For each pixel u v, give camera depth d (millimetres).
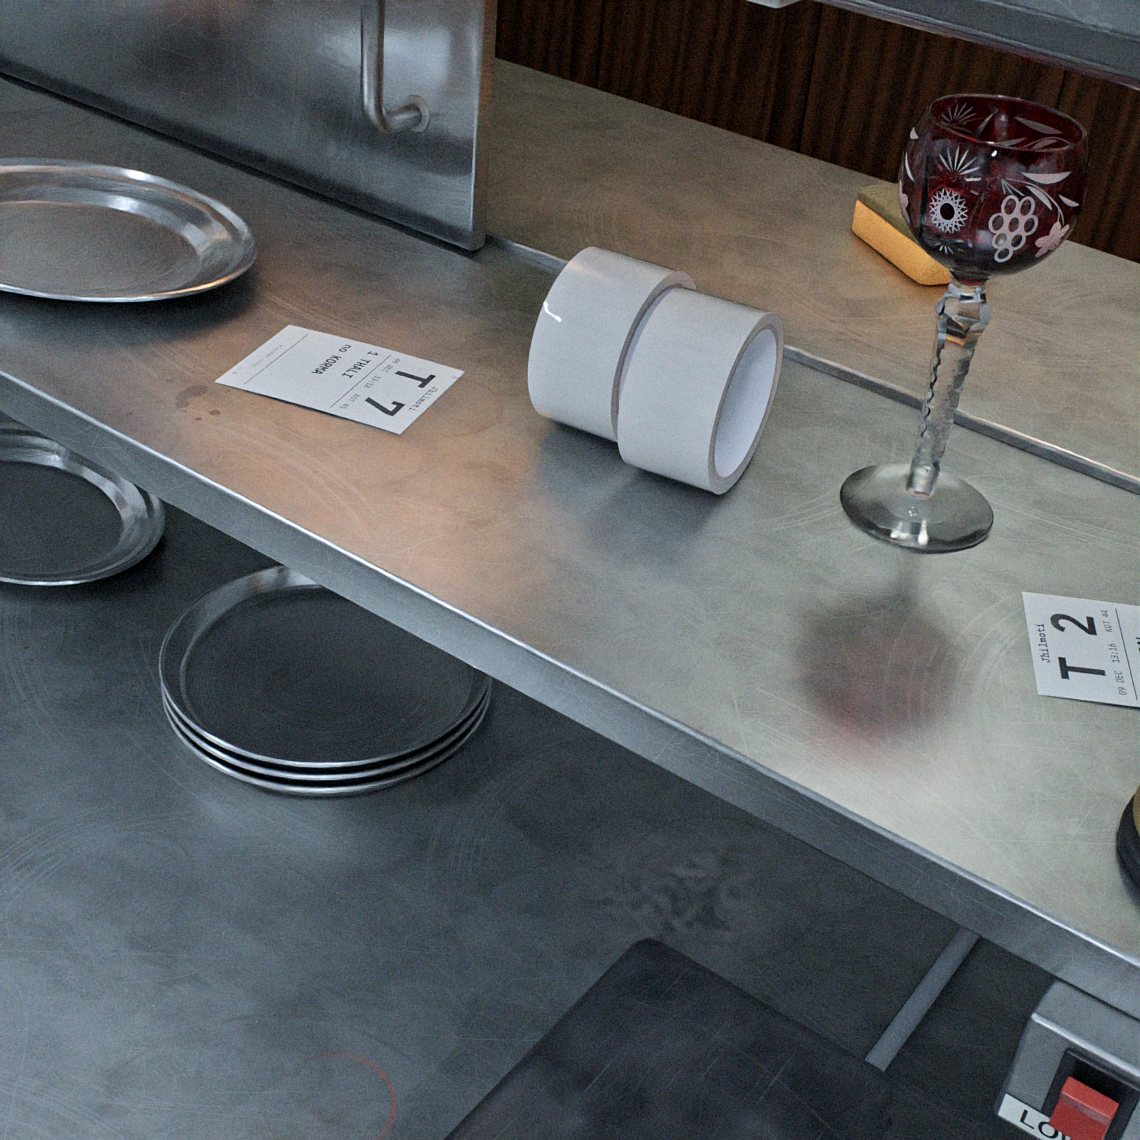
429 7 967
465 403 864
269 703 1027
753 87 2527
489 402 867
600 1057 687
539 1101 666
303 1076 824
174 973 871
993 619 741
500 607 717
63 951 876
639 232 1071
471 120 987
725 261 1044
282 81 1067
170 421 824
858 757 654
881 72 2389
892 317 996
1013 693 697
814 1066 692
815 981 905
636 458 789
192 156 1118
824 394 923
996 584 764
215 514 789
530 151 1177
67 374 855
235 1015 852
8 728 1019
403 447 821
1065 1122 587
